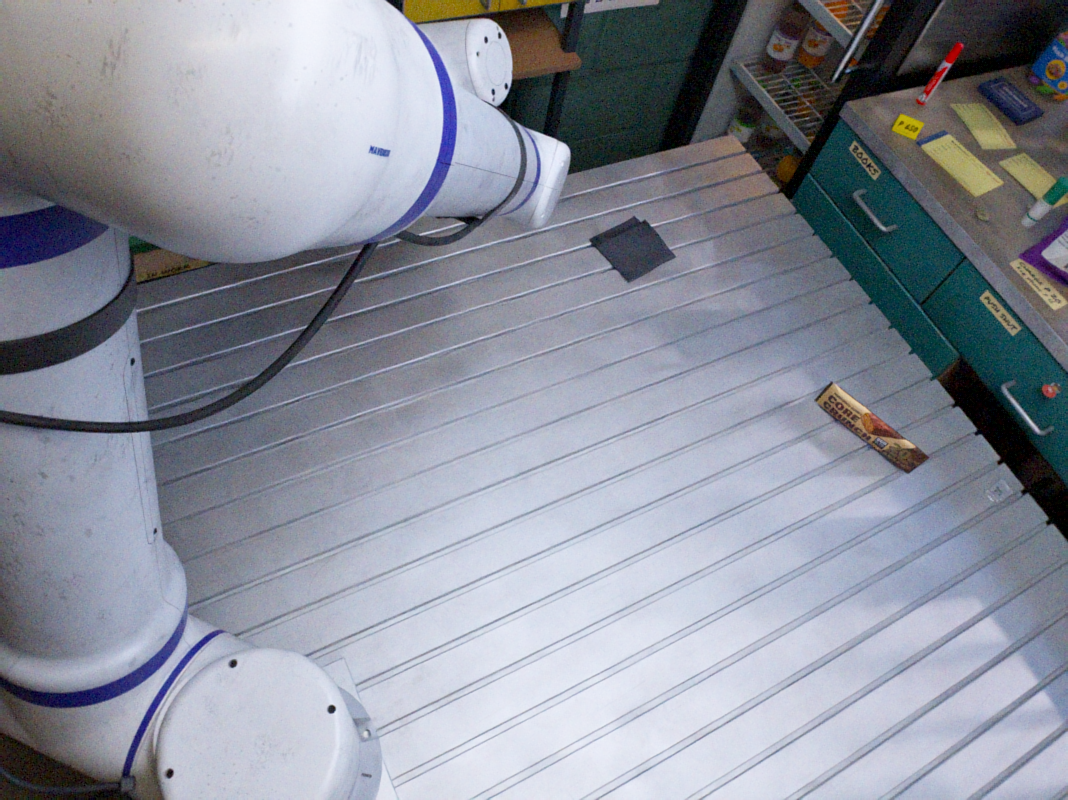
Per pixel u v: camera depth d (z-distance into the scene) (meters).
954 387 1.590
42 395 0.395
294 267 1.241
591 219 1.413
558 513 1.089
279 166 0.256
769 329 1.328
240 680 0.639
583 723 0.947
